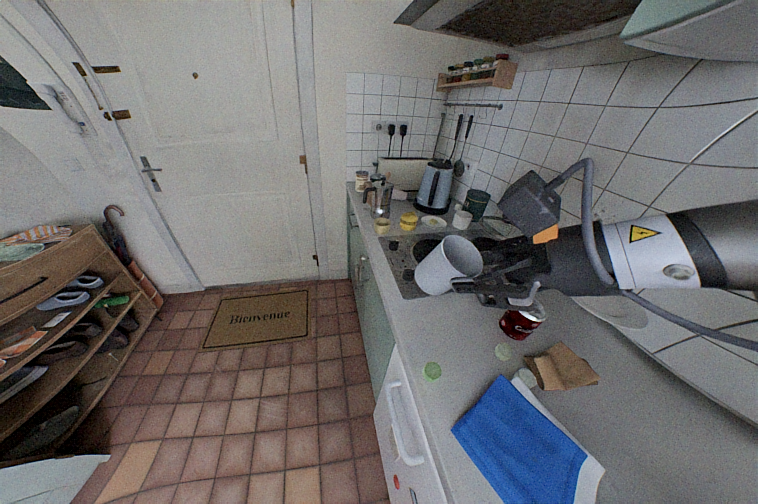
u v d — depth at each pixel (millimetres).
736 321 279
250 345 1200
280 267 1565
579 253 157
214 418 863
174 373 1010
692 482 228
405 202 1016
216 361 1101
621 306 380
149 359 1051
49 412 718
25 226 767
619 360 356
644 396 300
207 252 1361
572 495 209
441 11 395
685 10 167
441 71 990
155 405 864
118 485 640
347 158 1171
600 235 148
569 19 346
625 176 394
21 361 587
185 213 1164
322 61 883
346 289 1639
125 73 726
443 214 917
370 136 1121
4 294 560
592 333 413
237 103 910
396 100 1035
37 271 624
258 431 843
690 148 301
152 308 1214
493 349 394
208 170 1062
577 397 307
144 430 774
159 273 1380
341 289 1637
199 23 697
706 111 286
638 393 304
